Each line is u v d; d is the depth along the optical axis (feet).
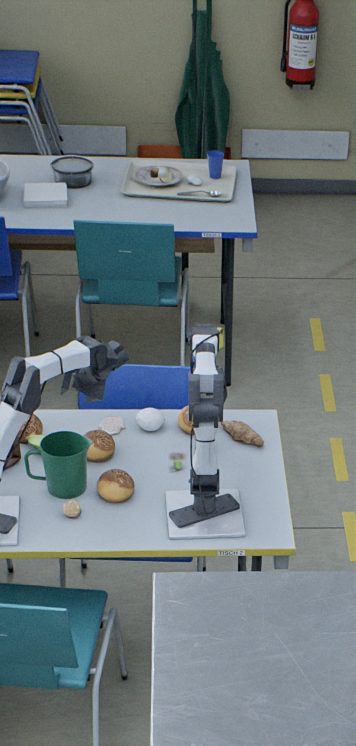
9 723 12.621
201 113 21.126
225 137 21.367
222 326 18.804
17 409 10.640
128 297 16.137
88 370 11.245
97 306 19.074
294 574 6.596
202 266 20.213
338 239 21.174
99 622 11.627
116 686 13.079
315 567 14.686
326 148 21.890
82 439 11.403
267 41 20.666
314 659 6.121
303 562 14.745
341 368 18.063
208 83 20.889
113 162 17.171
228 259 16.244
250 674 6.022
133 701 12.929
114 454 12.043
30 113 19.543
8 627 10.179
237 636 6.217
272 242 20.974
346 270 20.346
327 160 22.105
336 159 22.104
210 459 10.858
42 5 20.072
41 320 18.676
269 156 21.922
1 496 11.397
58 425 12.366
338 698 5.930
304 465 16.219
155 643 6.152
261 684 5.975
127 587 14.261
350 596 6.485
